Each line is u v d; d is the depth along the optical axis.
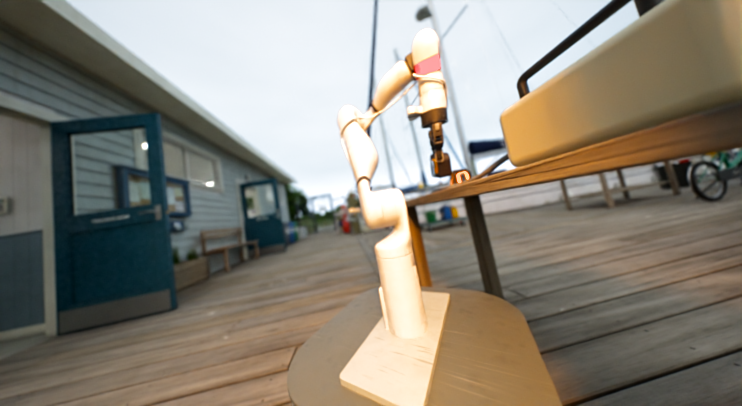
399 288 0.387
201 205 3.507
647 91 0.217
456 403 0.251
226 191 4.363
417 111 0.515
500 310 0.429
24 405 0.818
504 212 4.573
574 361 0.570
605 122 0.255
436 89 0.490
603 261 1.173
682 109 0.199
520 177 0.303
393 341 0.378
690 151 0.155
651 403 0.437
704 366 0.493
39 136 1.955
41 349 1.391
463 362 0.312
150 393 0.754
